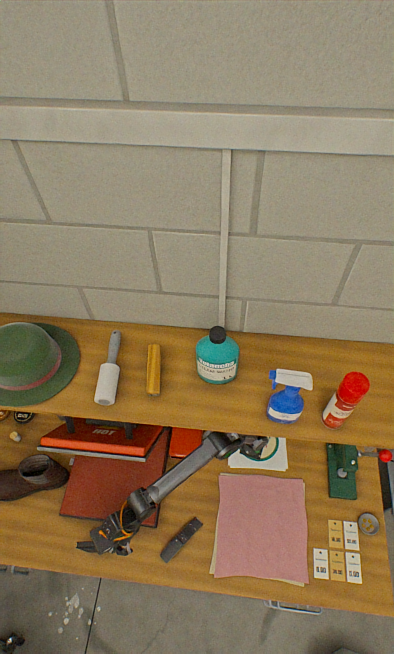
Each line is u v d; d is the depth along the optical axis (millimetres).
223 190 785
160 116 654
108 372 1087
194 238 913
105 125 677
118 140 697
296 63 595
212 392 1104
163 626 2007
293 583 1314
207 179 779
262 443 1384
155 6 556
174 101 661
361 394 861
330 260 924
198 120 652
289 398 943
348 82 609
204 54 599
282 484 1474
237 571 1335
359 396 868
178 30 577
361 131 637
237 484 1480
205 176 774
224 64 607
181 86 640
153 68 623
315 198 787
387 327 1111
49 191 846
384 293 995
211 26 568
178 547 1361
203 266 988
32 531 1420
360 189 759
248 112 638
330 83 613
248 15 553
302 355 1155
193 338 1196
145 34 585
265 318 1140
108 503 1421
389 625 1983
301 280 991
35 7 573
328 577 1321
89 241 959
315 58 587
